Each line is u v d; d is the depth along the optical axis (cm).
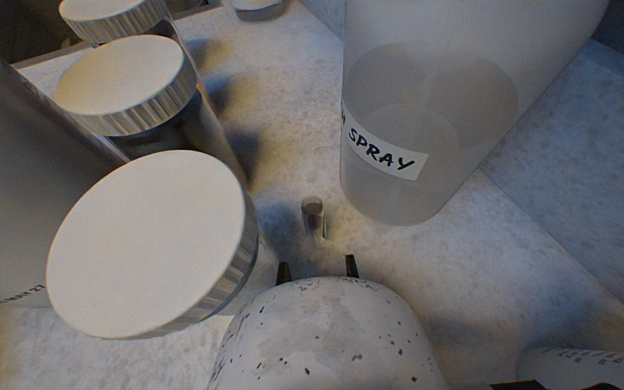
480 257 17.4
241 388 6.2
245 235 7.4
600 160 13.3
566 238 16.8
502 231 18.2
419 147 10.7
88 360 15.7
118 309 6.4
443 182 13.0
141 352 15.8
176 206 7.9
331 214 19.7
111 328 6.2
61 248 7.4
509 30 6.7
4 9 52.5
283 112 25.7
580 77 12.6
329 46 31.1
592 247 15.6
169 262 7.0
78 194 13.8
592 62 12.0
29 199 11.7
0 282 12.5
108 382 15.1
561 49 7.2
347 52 10.5
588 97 12.7
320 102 26.1
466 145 10.4
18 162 11.1
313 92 27.0
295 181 21.4
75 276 6.9
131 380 15.1
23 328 16.9
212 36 34.0
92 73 11.8
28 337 16.6
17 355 16.1
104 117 10.5
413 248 18.0
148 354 15.7
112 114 10.5
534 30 6.7
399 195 14.4
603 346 14.5
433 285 16.7
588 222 15.2
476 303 16.0
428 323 15.6
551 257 17.1
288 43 32.0
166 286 6.7
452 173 12.3
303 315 7.5
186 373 15.1
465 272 16.9
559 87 13.6
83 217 7.9
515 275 16.6
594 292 15.9
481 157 11.8
